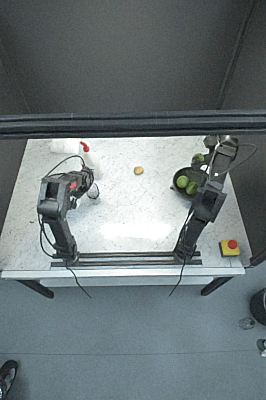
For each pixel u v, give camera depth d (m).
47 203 0.796
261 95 1.009
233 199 1.284
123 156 1.453
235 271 1.090
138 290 1.837
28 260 1.125
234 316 1.733
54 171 1.398
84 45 1.175
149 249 1.144
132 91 1.399
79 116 0.392
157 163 1.421
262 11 0.987
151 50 1.203
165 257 1.124
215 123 0.384
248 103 1.128
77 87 1.372
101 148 1.488
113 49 1.195
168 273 1.089
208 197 0.771
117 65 1.267
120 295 1.820
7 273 1.097
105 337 1.676
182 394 1.497
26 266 1.110
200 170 1.273
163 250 1.141
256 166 1.072
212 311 1.755
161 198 1.293
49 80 1.330
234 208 1.256
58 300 1.806
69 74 1.304
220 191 0.752
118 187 1.334
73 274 1.062
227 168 0.818
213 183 0.762
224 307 1.767
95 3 1.021
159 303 1.788
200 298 1.803
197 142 1.503
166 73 1.309
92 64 1.259
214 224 1.209
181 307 1.772
